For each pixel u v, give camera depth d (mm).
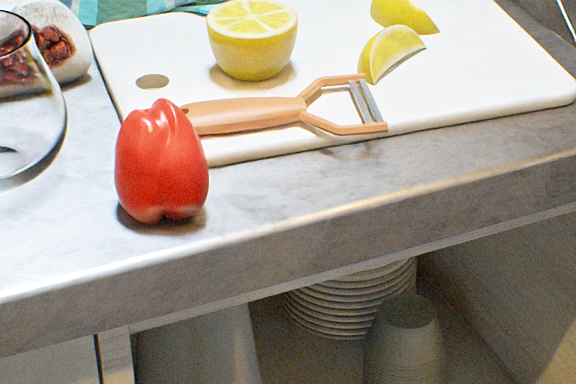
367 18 904
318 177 756
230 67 820
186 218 723
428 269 1156
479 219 776
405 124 790
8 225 720
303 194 742
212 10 832
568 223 920
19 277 680
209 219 722
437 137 791
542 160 774
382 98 811
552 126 801
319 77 815
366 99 810
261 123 776
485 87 821
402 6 881
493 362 1063
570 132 795
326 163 768
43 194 745
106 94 840
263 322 1110
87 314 695
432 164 766
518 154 774
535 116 811
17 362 712
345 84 818
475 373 1052
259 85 826
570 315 945
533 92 816
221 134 777
